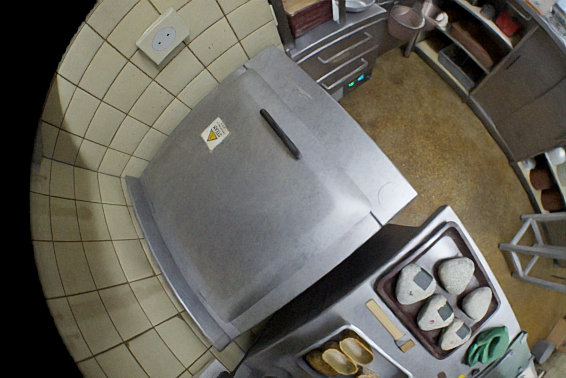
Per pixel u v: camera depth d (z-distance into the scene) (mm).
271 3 378
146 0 103
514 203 1196
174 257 413
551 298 1122
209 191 406
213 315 402
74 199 161
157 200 407
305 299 628
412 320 373
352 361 336
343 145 430
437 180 1210
